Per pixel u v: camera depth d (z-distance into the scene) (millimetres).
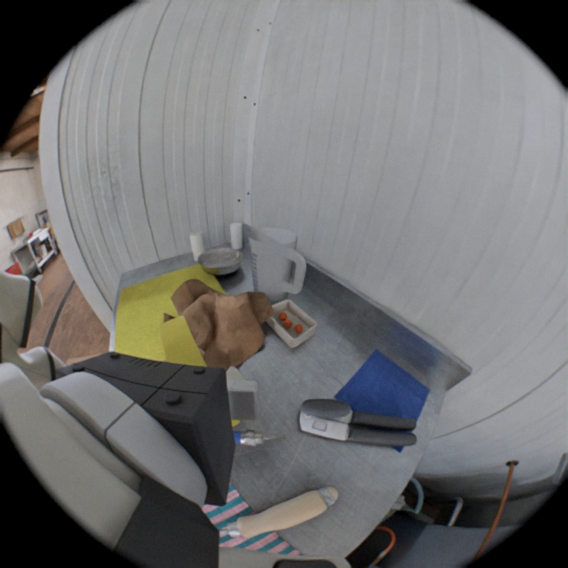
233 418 74
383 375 280
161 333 101
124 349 223
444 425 272
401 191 245
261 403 222
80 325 881
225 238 691
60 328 717
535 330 113
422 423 196
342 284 388
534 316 115
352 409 225
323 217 395
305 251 489
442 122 139
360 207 317
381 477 132
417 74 113
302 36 166
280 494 115
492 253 161
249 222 686
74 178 171
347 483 130
